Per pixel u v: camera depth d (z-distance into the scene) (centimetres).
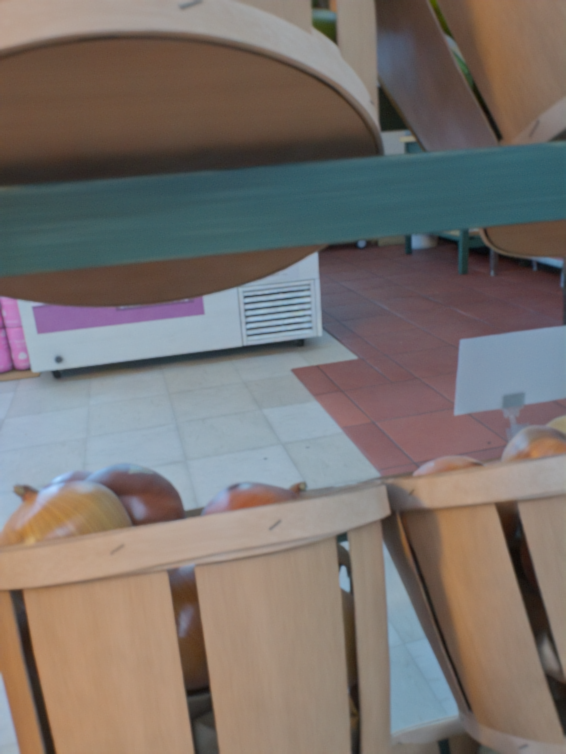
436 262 466.0
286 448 201.3
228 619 36.6
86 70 22.5
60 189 26.9
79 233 27.6
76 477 57.0
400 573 57.9
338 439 204.7
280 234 29.3
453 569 47.9
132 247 28.2
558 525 42.7
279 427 216.5
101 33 21.1
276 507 37.9
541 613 46.6
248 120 26.8
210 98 25.1
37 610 37.8
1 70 21.8
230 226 28.8
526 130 33.9
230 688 36.3
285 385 253.7
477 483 44.8
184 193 27.9
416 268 450.4
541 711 44.3
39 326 263.1
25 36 20.9
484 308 337.7
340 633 39.9
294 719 37.3
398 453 190.8
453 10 36.4
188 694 46.7
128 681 36.0
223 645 36.4
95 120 25.1
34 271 27.7
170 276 40.8
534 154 30.6
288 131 28.0
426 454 189.0
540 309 328.4
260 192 28.6
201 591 36.6
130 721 35.9
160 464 197.0
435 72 39.3
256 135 27.9
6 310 282.7
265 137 28.2
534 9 32.2
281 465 190.9
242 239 29.1
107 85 23.4
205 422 224.8
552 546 42.8
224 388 255.3
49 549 36.7
